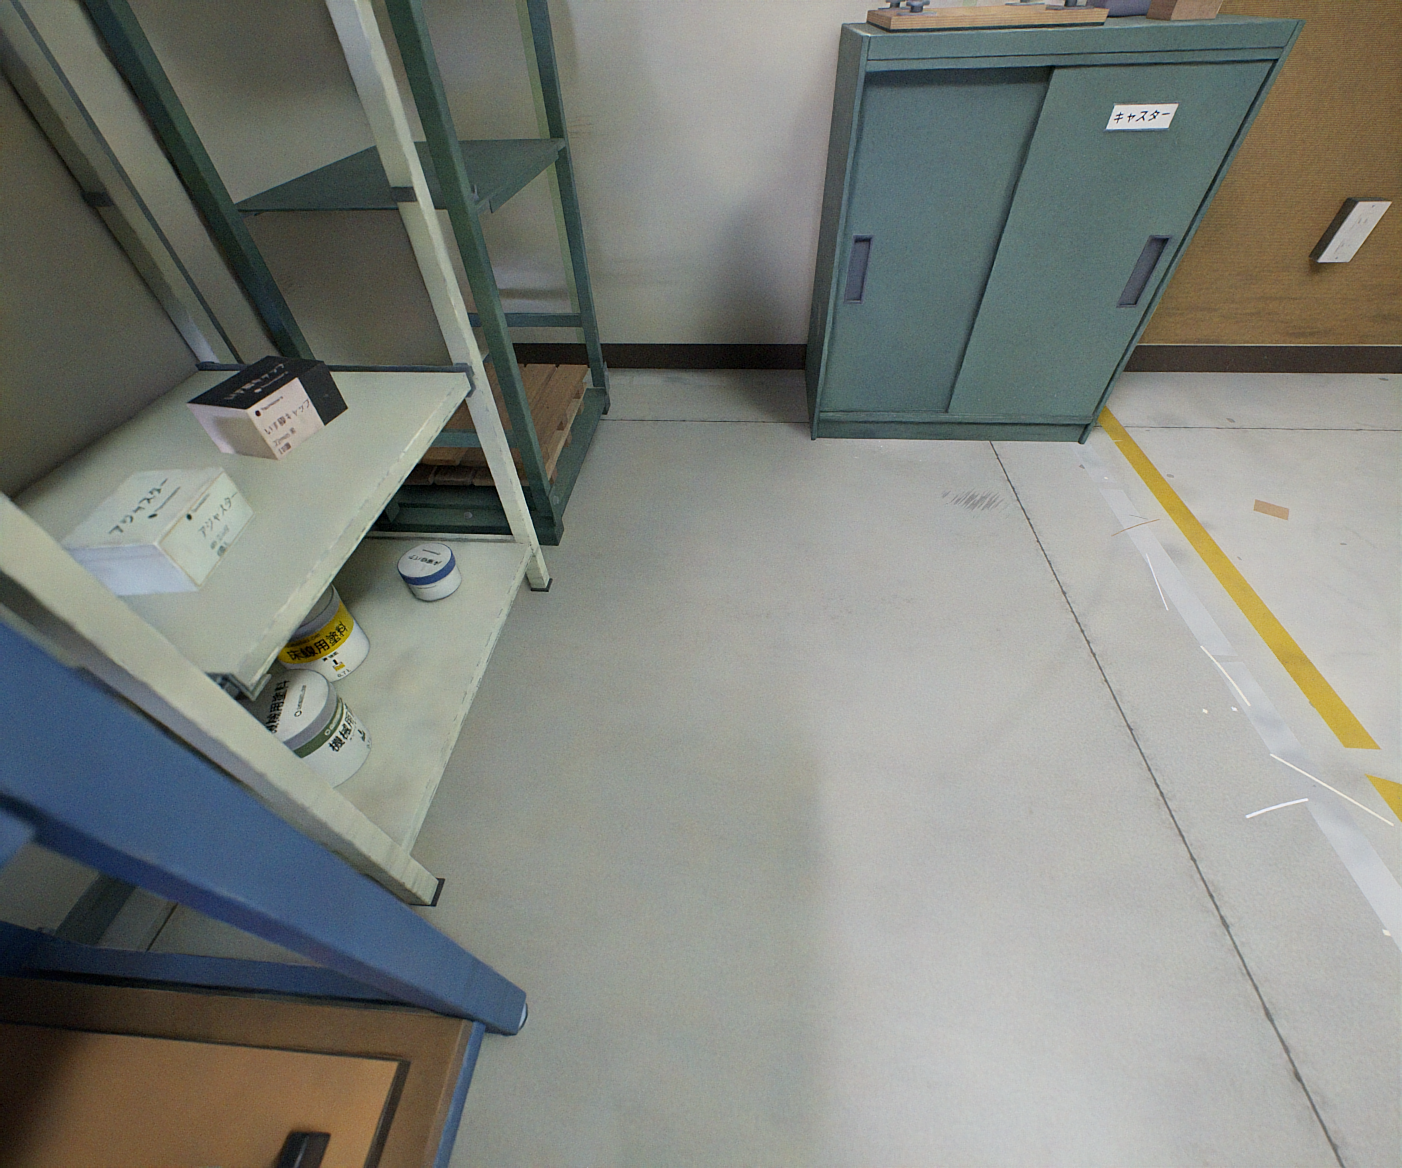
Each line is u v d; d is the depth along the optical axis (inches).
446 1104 19.18
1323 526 46.18
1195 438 55.27
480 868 29.96
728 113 50.99
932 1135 22.58
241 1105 18.27
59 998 21.10
